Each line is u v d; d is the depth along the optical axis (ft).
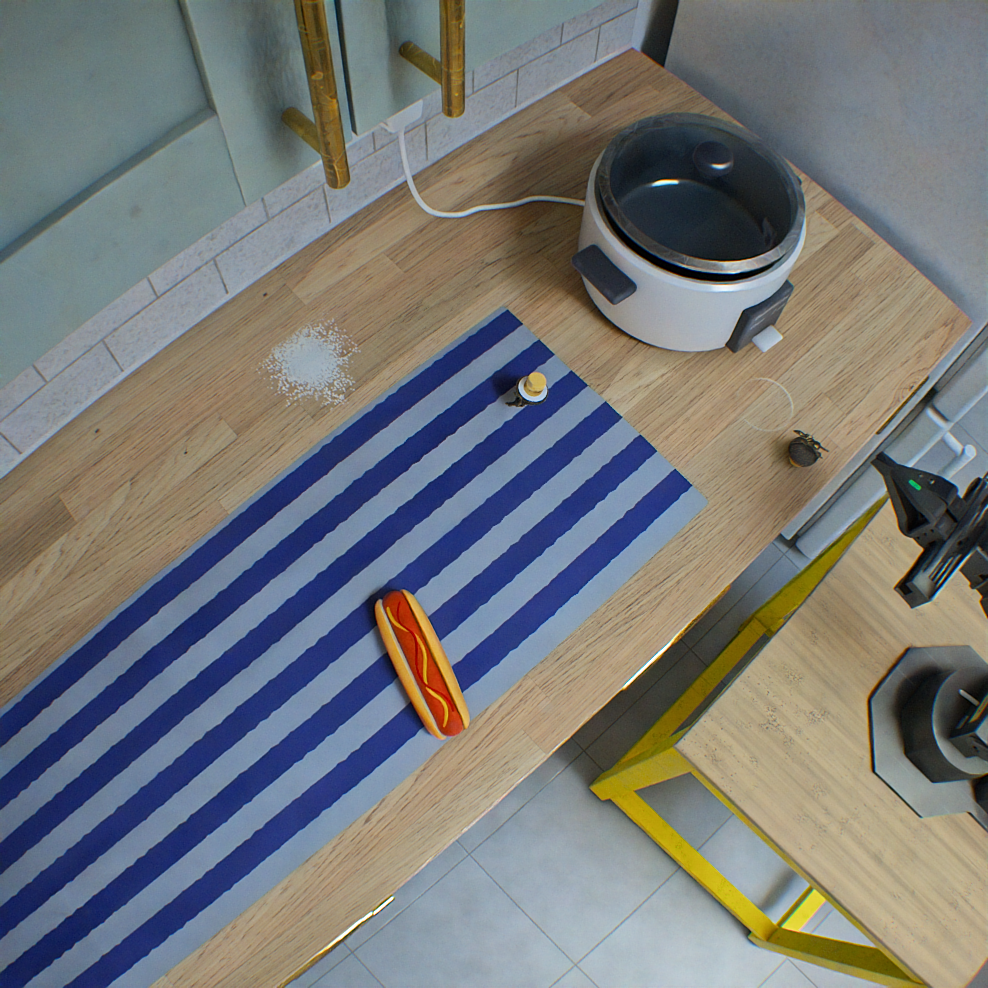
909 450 4.365
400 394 3.109
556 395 3.127
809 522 5.714
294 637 2.785
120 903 2.445
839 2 2.884
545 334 3.220
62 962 2.356
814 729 3.143
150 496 2.944
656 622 2.847
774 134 3.675
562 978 5.050
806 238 3.442
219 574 2.852
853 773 3.083
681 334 3.025
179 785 2.597
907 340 3.284
